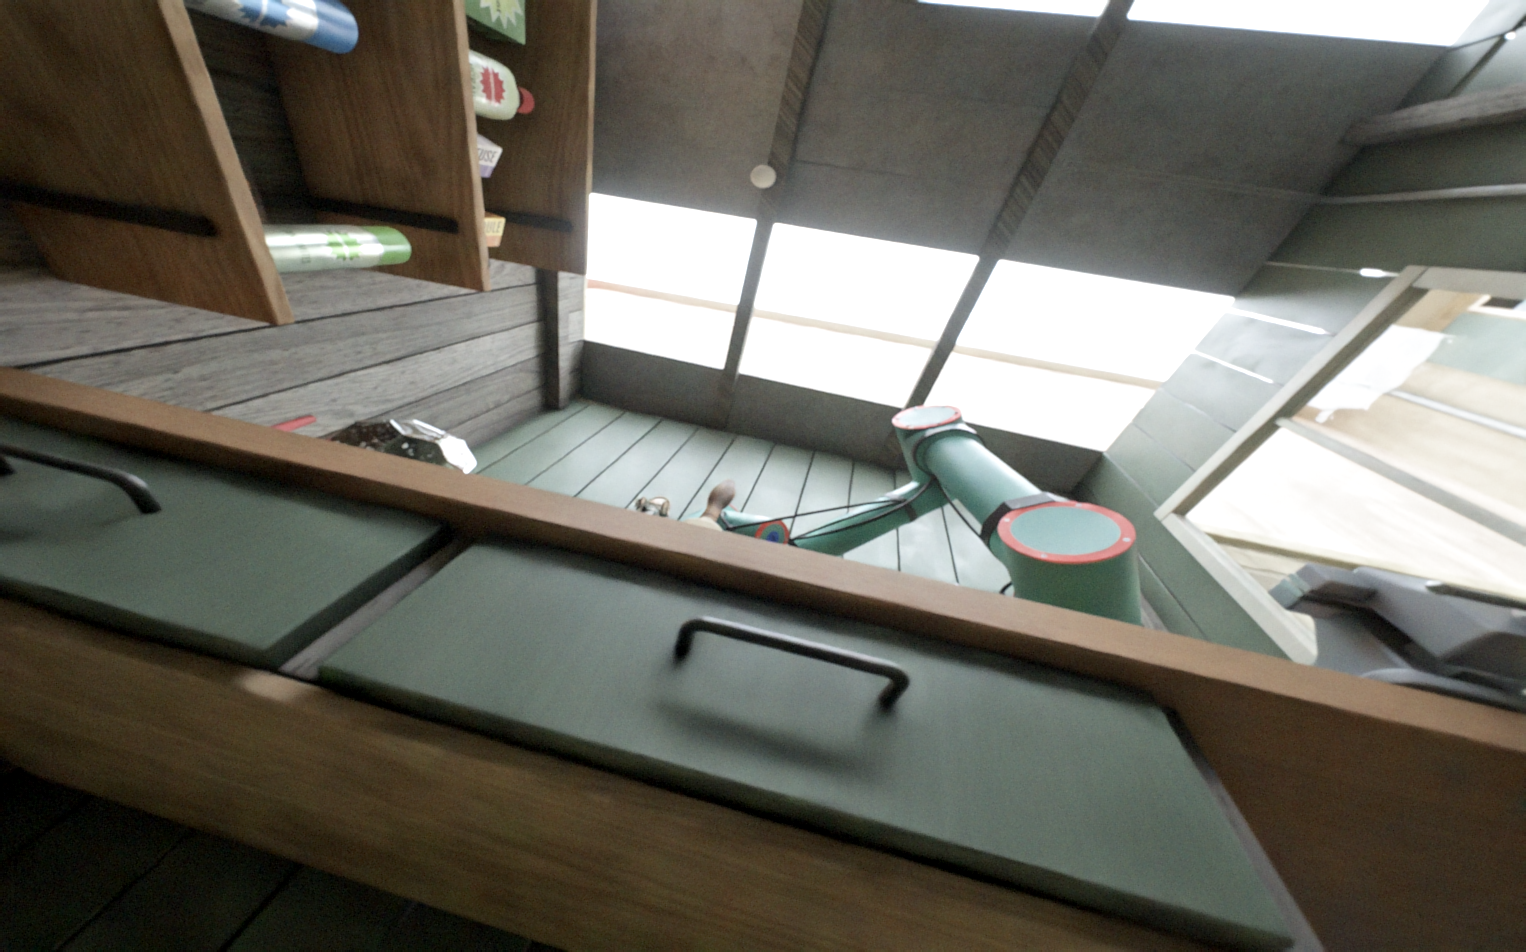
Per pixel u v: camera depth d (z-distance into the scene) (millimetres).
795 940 302
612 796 234
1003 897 220
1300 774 344
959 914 220
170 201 485
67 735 404
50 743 440
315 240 583
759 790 232
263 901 529
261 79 695
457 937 525
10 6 409
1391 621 388
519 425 1599
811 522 1333
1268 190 1057
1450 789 322
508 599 313
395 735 245
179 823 577
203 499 356
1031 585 516
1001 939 227
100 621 281
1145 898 215
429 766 255
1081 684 317
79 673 291
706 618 281
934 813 234
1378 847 373
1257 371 1088
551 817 262
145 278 548
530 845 303
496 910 458
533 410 1664
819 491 1490
